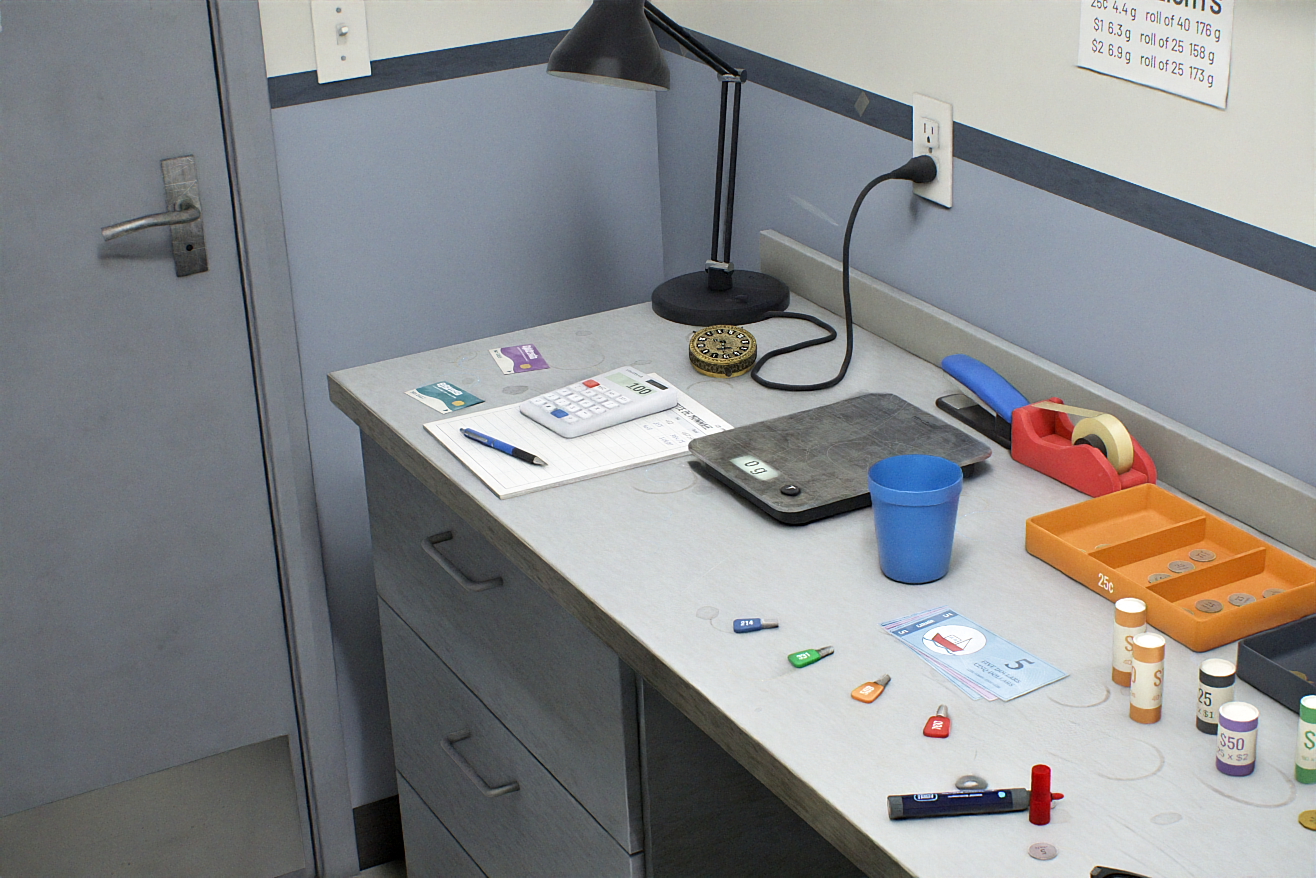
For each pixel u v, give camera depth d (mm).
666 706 2014
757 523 2068
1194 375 2063
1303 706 1585
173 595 2829
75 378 2668
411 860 2730
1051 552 1947
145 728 2874
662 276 3026
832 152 2555
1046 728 1697
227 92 2632
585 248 2952
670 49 2858
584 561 2009
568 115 2873
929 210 2401
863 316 2538
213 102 2637
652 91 2921
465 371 2477
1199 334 2043
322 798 3027
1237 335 1996
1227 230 1976
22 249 2584
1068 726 1699
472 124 2810
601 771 2082
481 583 2198
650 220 2987
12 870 2847
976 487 2120
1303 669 1755
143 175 2625
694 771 2056
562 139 2880
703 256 2906
